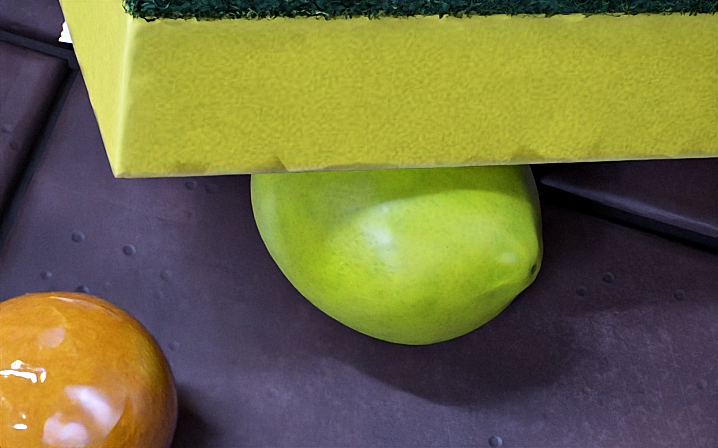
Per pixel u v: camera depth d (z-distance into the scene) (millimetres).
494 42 328
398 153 337
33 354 328
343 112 328
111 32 320
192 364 378
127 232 390
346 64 322
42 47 414
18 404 325
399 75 326
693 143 355
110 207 392
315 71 321
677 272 398
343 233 348
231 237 392
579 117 343
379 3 317
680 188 409
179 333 381
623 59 338
